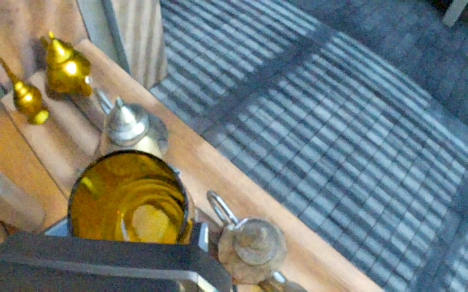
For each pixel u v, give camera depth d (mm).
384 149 1618
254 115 1646
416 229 1421
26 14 605
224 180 615
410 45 2063
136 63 1458
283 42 1926
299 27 2017
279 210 596
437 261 1349
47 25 672
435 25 2241
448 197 1515
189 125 1588
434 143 1670
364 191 1495
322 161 1555
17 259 110
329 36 2003
